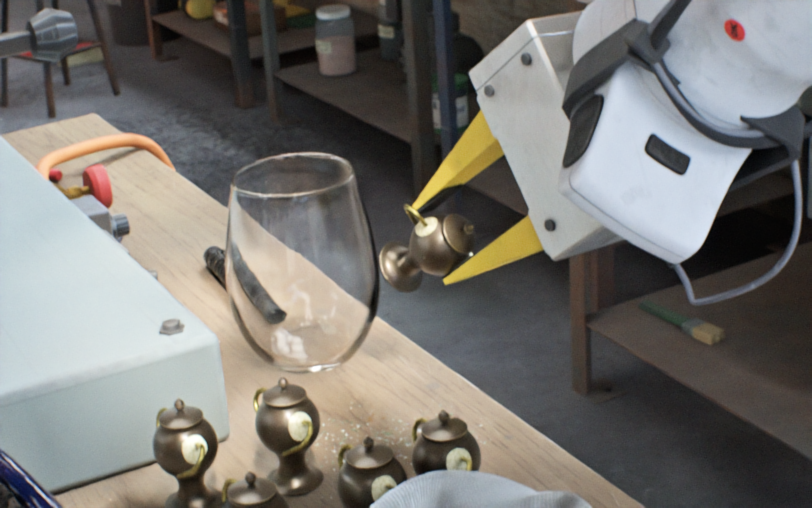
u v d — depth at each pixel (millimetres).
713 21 581
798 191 630
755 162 648
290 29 4564
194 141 4084
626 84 614
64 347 795
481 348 2838
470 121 3629
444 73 3196
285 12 4540
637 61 601
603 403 2612
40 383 760
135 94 4545
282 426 752
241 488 678
